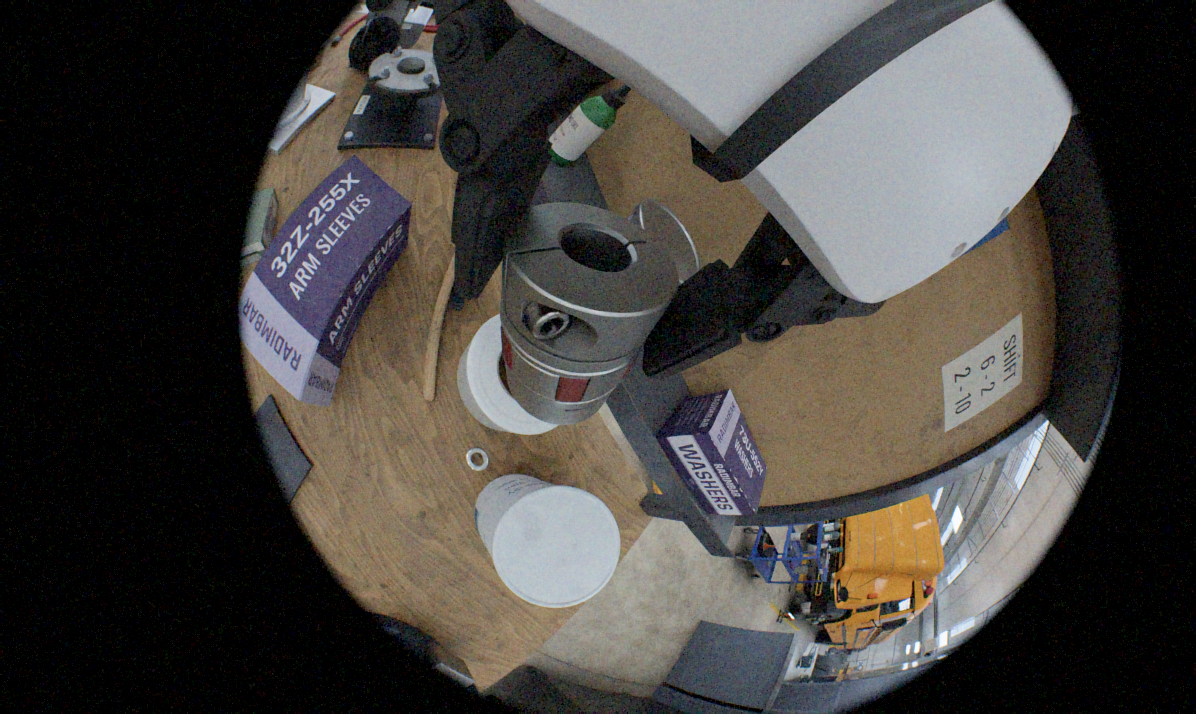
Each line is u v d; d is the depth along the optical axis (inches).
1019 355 3.71
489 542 4.59
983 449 4.54
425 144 9.01
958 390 5.79
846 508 8.34
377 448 4.00
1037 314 2.96
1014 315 3.93
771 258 2.93
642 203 7.10
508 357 2.66
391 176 7.06
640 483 16.63
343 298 3.31
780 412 9.76
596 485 13.65
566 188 9.21
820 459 9.25
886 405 7.59
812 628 78.85
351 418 3.30
